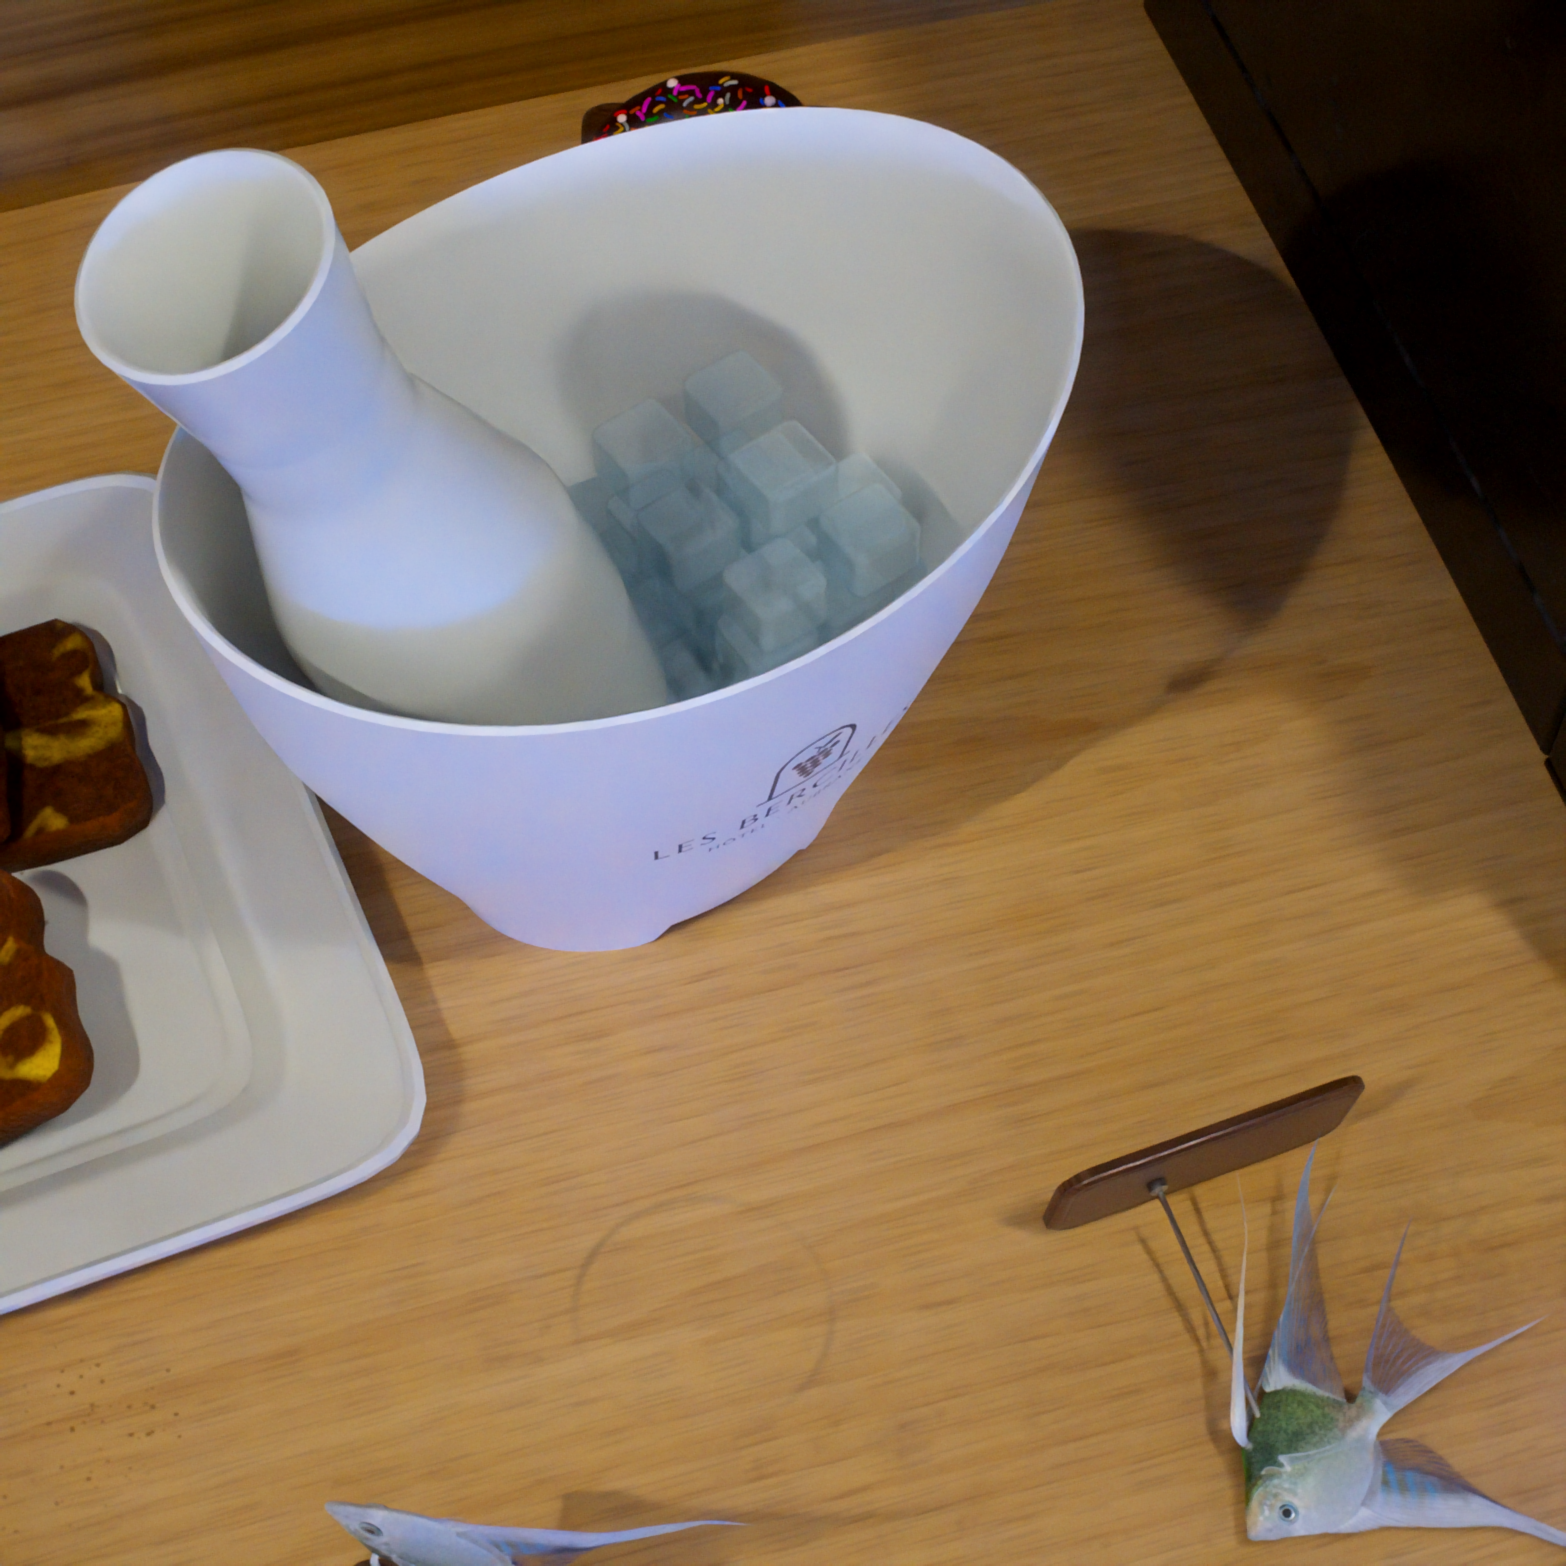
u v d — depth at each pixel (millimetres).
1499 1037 987
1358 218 1077
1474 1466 902
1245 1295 935
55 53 1140
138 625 1059
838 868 1024
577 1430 911
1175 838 1031
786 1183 958
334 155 1216
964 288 946
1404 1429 909
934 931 1010
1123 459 1125
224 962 992
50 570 1072
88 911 1006
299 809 1009
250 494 781
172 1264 941
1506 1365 921
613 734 809
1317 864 1025
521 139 1221
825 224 956
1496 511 1022
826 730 872
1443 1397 915
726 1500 898
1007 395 941
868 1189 957
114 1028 981
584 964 1003
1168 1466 904
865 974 1001
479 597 820
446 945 1007
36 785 1014
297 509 777
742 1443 909
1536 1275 938
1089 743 1053
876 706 887
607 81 1237
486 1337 928
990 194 917
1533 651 1019
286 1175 934
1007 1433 910
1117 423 1135
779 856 991
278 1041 968
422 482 790
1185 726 1057
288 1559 886
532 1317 932
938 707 1061
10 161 1178
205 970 992
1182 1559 887
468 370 962
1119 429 1133
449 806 843
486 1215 952
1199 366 1151
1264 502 1114
